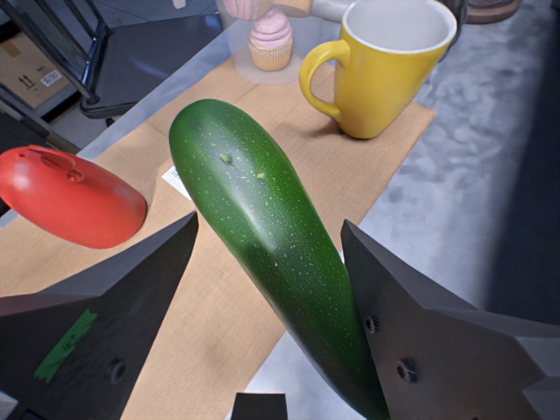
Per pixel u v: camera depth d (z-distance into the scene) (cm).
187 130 9.3
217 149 8.9
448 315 5.4
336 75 21.7
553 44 33.1
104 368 6.2
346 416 16.6
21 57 114.5
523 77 30.5
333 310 9.5
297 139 27.1
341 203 23.3
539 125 27.0
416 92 20.4
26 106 128.2
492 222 22.3
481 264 20.7
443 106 28.9
